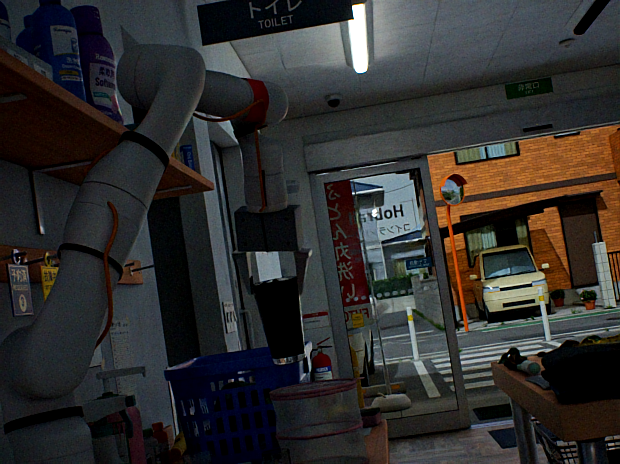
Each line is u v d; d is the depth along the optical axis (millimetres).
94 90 1566
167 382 2369
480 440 6335
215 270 3326
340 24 4789
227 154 4560
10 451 1365
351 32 4824
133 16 2643
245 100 1416
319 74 5820
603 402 2406
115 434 1516
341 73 5882
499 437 6299
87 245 1092
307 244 7011
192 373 1819
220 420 1904
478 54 5932
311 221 7018
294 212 1549
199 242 3330
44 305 1056
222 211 4409
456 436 6639
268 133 7085
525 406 3041
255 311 4505
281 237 1567
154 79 1193
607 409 2405
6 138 1354
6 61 1008
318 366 6786
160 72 1188
